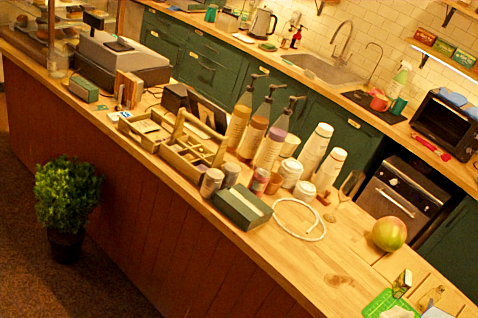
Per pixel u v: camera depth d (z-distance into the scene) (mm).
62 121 2144
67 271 2337
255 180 1352
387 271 1293
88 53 1825
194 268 1779
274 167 1589
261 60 2511
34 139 2558
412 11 2001
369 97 2278
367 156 2243
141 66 1793
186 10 2843
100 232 2385
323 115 2361
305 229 1371
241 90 2780
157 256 1988
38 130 2446
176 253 1842
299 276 1229
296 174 1446
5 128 3187
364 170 2347
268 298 1475
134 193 1899
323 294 1195
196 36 2837
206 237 1615
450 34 1895
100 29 1696
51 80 1856
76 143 2132
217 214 1360
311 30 2618
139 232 2024
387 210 2321
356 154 2305
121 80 1688
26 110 2456
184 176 1472
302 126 2525
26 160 2837
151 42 3251
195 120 1386
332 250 1323
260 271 1447
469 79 1939
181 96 1660
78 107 1743
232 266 1564
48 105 2189
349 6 2302
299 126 2536
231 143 1580
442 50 1895
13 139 2863
